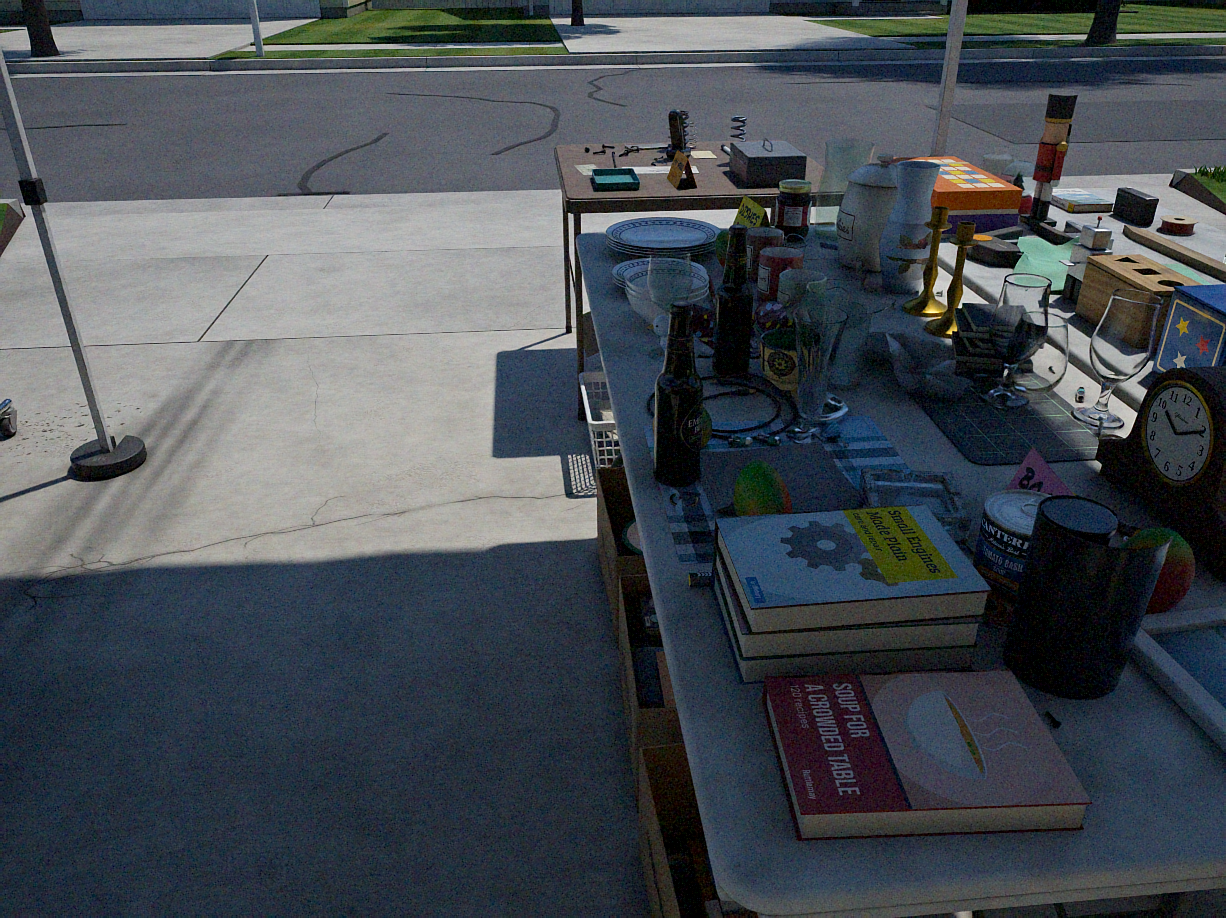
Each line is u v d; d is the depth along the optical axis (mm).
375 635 2096
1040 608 832
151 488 2677
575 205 2706
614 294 1861
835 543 914
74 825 1643
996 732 774
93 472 2712
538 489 2661
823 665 868
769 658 858
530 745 1803
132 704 1907
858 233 1939
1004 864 698
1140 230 2191
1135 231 2184
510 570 2314
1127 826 727
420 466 2784
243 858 1581
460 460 2815
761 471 1051
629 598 1905
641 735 1574
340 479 2718
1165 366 1474
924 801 712
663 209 2735
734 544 913
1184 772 775
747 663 859
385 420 3059
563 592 2233
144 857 1584
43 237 2484
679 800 1538
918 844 714
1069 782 727
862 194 1917
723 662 897
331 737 1824
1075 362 1579
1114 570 779
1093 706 843
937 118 2569
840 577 864
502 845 1602
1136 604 800
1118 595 791
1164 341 1474
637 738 1576
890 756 752
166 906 1502
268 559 2361
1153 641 893
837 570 874
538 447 2887
